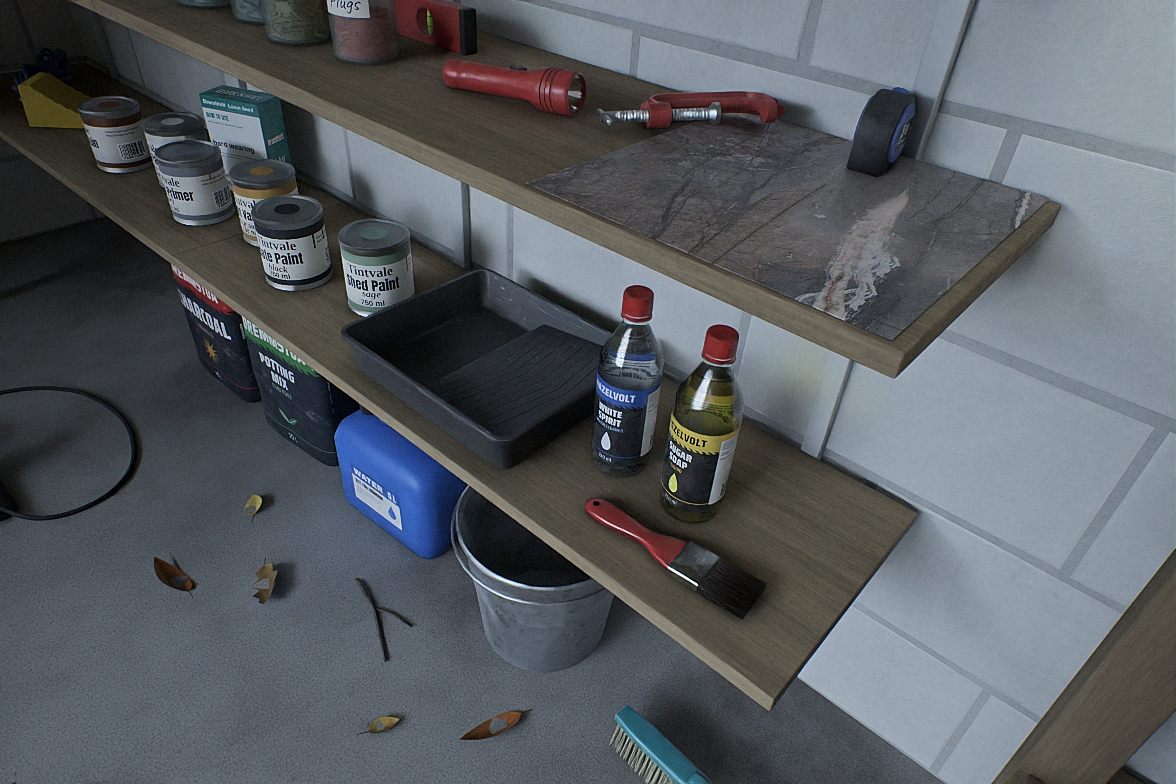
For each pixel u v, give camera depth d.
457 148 0.720
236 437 1.635
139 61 1.944
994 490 0.882
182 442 1.613
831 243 0.604
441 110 0.803
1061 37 0.663
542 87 0.790
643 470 0.970
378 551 1.413
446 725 1.158
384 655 1.240
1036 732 0.934
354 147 1.462
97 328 1.920
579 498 0.924
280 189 1.325
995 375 0.824
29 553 1.367
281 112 1.483
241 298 1.234
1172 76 0.626
